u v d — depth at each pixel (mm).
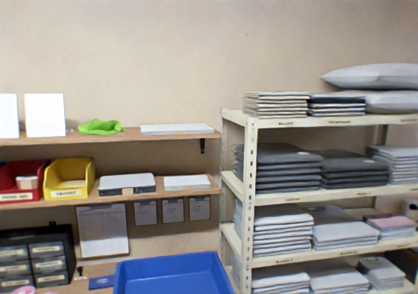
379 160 1430
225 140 1517
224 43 1412
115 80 1350
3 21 1200
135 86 1376
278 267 1462
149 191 1274
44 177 1264
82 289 1355
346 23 1515
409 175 1367
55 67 1284
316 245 1341
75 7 1241
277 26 1444
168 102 1428
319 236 1357
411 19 1586
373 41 1572
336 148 1699
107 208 1474
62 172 1392
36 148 1354
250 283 1294
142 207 1513
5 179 1251
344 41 1538
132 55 1338
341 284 1447
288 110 1143
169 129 1253
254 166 1150
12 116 1128
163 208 1539
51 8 1224
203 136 1240
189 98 1444
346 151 1584
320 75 1559
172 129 1254
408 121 1251
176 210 1557
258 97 1110
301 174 1268
